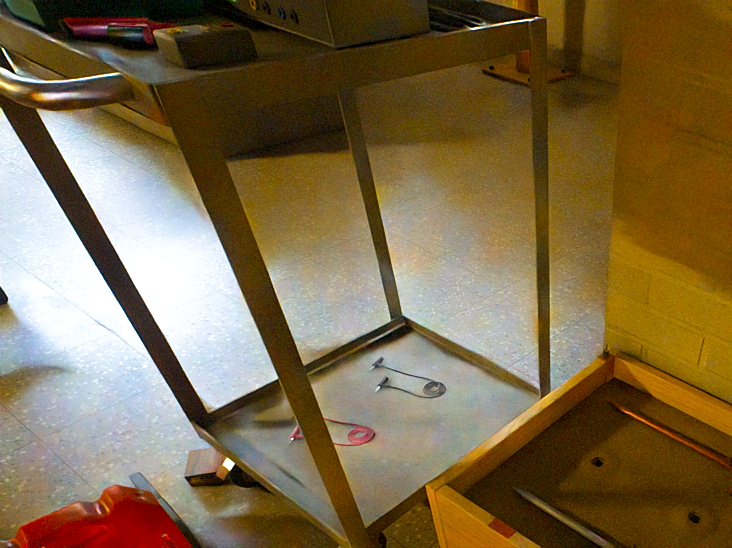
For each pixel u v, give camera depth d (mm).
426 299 1887
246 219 653
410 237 2148
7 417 1405
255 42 738
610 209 2444
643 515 987
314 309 1800
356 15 720
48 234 1961
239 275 675
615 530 961
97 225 937
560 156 2786
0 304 1672
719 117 845
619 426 1129
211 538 1228
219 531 1241
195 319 1719
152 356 1091
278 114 2544
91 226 932
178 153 2463
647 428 1132
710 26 785
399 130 2839
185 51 639
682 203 954
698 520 1002
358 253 2043
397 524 1290
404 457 1219
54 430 1390
